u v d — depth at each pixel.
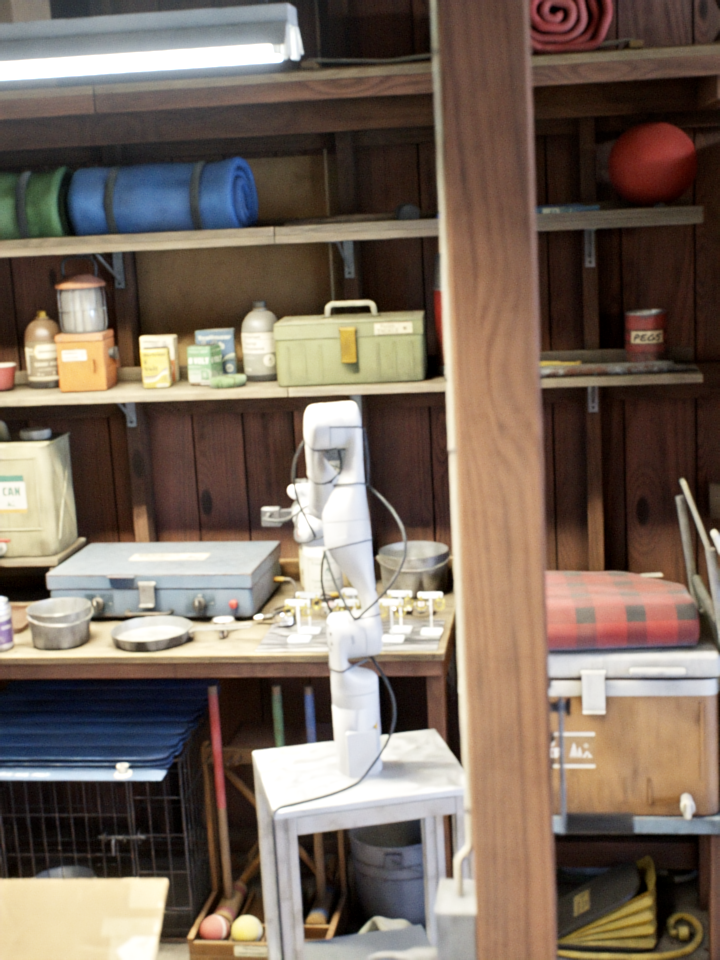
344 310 3.890
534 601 1.584
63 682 4.077
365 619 2.907
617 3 3.652
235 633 3.515
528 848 1.644
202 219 3.524
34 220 3.582
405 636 3.411
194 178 3.509
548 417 3.888
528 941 1.668
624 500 3.909
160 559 3.750
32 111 3.241
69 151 3.859
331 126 3.675
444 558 3.738
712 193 3.716
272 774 2.984
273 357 3.718
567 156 3.744
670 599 3.287
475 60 1.476
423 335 3.585
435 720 3.380
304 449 3.991
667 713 3.268
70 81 3.868
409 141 3.741
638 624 3.235
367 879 3.670
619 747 3.299
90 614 3.485
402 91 3.129
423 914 3.680
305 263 3.878
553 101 3.593
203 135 3.721
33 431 3.808
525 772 1.626
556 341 3.844
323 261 3.870
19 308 4.014
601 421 3.872
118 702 3.889
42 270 3.983
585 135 3.638
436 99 1.529
